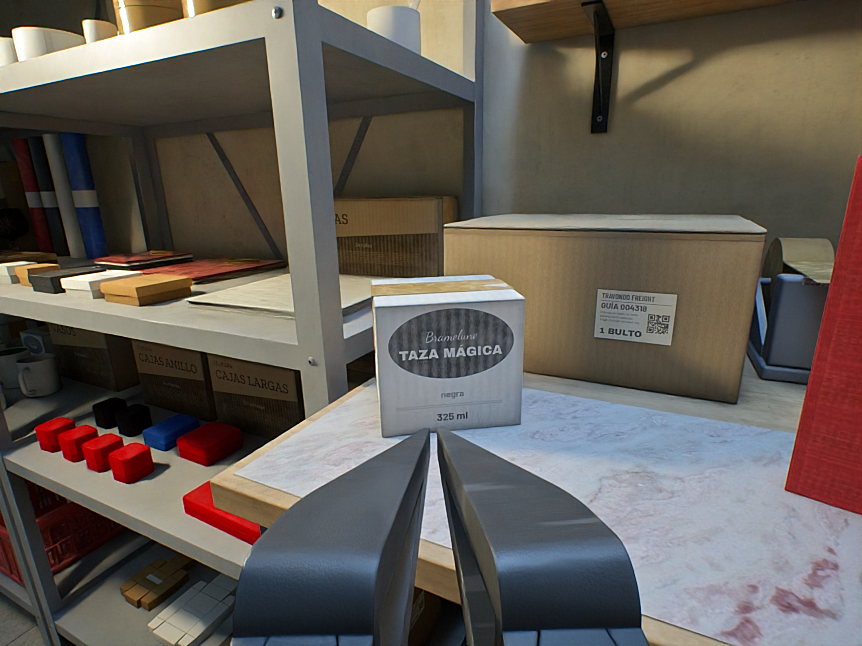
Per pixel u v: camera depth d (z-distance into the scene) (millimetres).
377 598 66
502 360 386
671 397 455
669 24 651
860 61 577
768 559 256
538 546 68
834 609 225
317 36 429
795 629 215
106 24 626
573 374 498
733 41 625
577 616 64
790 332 470
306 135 430
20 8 1265
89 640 1038
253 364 969
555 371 506
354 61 618
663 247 429
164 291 718
